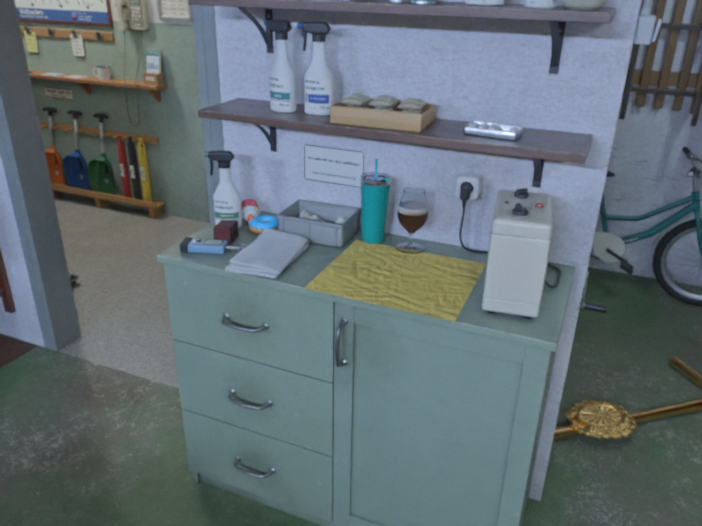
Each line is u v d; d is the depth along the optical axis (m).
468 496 1.667
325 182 1.952
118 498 2.082
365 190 1.773
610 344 3.000
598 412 2.418
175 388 2.631
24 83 2.452
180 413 2.484
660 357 2.905
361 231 1.853
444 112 1.716
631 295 3.463
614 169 3.519
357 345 1.619
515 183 1.714
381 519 1.837
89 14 4.050
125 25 3.900
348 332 1.604
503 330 1.416
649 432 2.427
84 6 4.041
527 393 1.461
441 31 1.635
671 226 3.261
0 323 2.970
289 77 1.718
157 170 4.347
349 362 1.641
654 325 3.170
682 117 3.284
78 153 4.486
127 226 4.259
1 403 2.522
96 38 4.098
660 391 2.668
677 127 3.311
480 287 1.607
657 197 3.486
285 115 1.726
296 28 1.793
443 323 1.465
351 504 1.863
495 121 1.670
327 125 1.630
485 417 1.545
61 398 2.557
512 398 1.492
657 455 2.311
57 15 4.157
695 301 3.347
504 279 1.424
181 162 4.235
